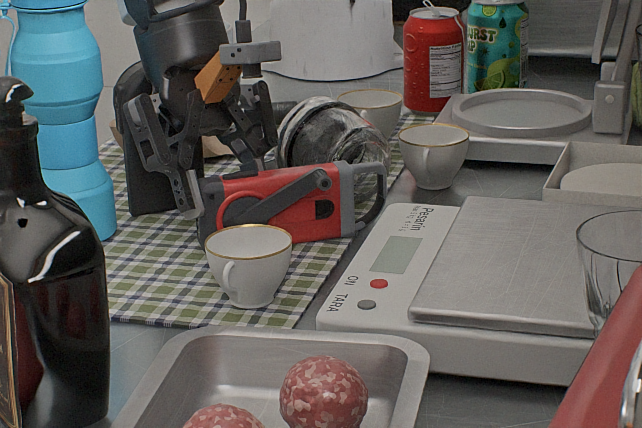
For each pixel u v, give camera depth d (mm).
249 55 1053
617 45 1575
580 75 1609
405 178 1296
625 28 1285
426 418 875
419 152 1238
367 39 1623
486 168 1315
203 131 1116
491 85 1495
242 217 1108
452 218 1089
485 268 965
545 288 931
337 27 1604
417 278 982
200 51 1101
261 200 1112
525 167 1315
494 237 1018
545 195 1133
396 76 1629
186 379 888
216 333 909
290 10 1622
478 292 928
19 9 1085
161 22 1102
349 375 842
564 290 927
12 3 1092
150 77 1115
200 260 1118
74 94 1103
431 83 1451
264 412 887
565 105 1398
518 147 1300
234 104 1135
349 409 833
